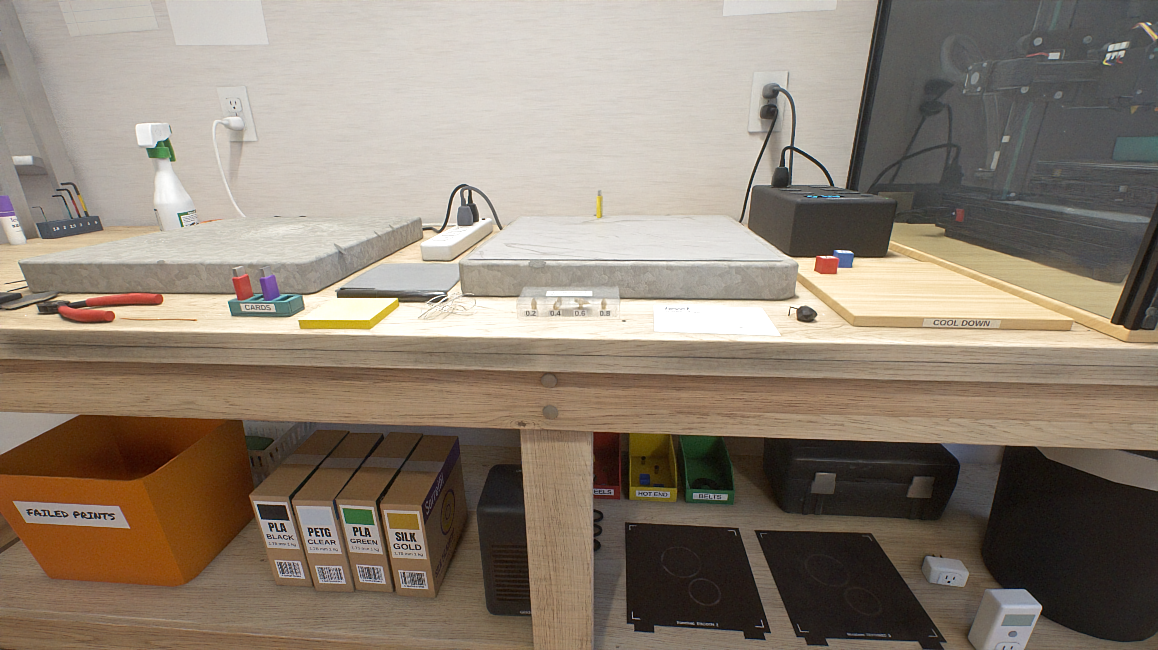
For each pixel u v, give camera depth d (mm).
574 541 654
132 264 628
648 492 1092
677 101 1037
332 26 1043
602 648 782
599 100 1049
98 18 1076
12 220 984
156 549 864
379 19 1030
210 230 853
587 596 687
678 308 551
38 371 583
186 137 1152
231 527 1004
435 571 870
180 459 869
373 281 675
